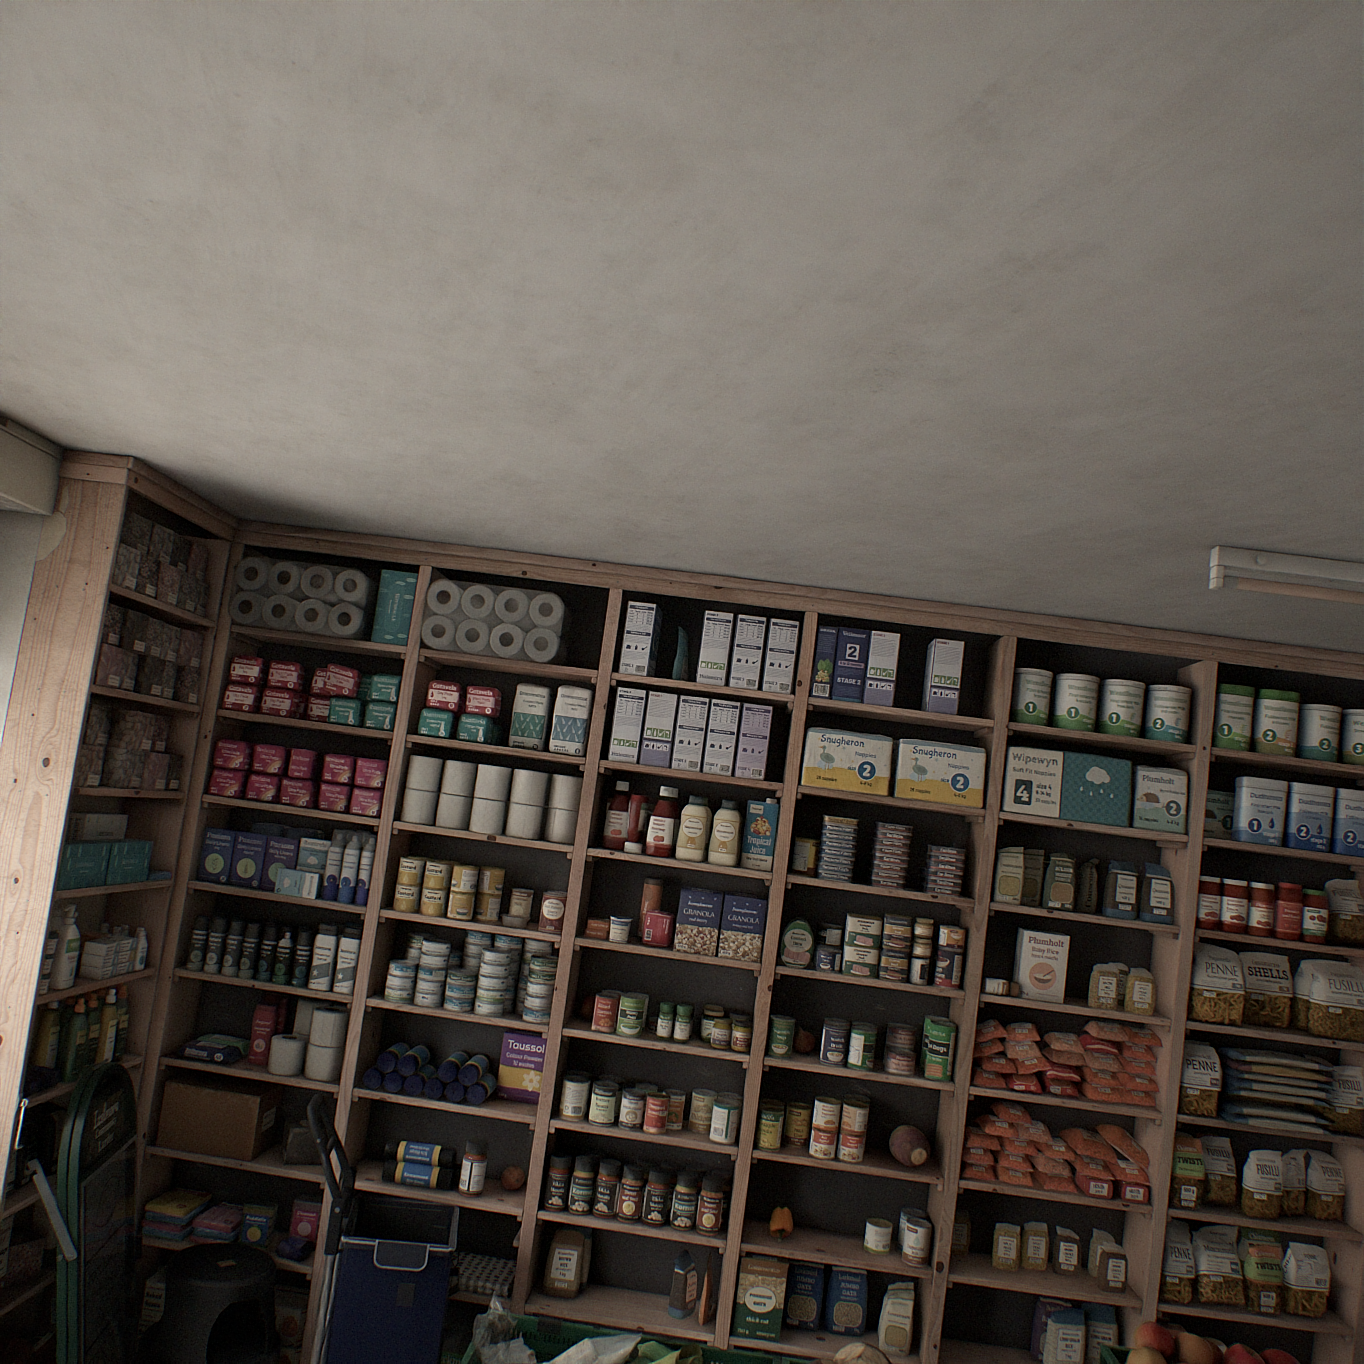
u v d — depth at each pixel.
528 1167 3.619
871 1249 3.401
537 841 3.507
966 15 1.004
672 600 3.793
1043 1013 3.586
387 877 3.549
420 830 3.530
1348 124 1.072
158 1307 3.474
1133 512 2.366
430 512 3.218
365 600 3.612
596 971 3.675
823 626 3.540
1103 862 3.626
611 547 3.362
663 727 3.533
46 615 2.985
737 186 1.337
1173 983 3.374
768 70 1.118
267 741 3.815
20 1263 3.023
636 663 3.559
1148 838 3.534
